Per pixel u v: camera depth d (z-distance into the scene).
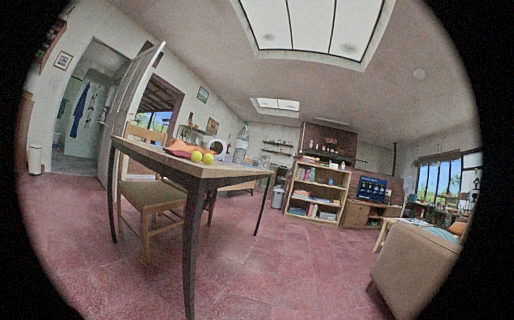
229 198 2.622
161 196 0.726
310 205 1.999
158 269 0.507
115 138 0.478
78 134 1.276
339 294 0.428
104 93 1.709
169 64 2.102
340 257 0.906
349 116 3.100
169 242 0.826
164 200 0.687
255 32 1.694
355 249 1.008
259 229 1.513
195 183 0.281
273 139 5.734
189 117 3.105
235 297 0.478
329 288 0.517
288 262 0.894
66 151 0.988
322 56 1.727
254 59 2.137
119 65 2.137
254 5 1.125
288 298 0.484
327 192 2.176
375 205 1.499
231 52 2.026
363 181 1.797
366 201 1.835
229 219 1.640
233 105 4.695
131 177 1.915
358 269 0.643
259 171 0.750
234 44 1.804
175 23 1.260
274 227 1.637
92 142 1.687
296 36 1.572
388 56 0.831
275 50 2.016
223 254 0.899
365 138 4.071
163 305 0.272
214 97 3.911
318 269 0.769
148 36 1.365
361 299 0.295
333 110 3.153
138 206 0.549
